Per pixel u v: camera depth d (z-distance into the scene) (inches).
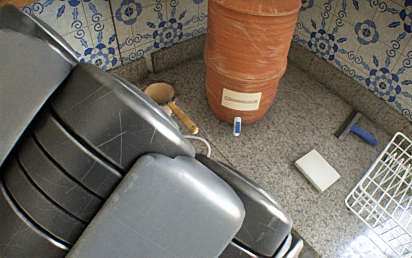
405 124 31.37
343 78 37.41
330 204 27.19
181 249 2.71
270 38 23.48
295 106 37.52
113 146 2.37
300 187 28.68
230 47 25.02
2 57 2.56
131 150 2.44
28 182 2.21
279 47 24.87
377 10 28.36
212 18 24.64
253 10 21.30
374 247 23.52
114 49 34.20
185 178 2.66
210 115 35.73
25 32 2.85
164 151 2.65
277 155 31.63
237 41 24.12
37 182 2.21
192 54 43.68
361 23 31.27
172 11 36.12
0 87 2.46
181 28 39.40
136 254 2.50
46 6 24.27
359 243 23.96
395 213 26.05
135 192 2.43
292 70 43.48
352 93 37.22
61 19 26.47
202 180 2.80
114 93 2.41
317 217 26.18
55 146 2.28
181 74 41.52
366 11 29.74
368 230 24.88
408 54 27.55
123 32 33.33
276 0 22.25
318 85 41.12
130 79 38.58
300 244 5.00
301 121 35.56
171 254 2.67
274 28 22.67
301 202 27.42
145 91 25.13
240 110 31.21
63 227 2.23
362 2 29.55
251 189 3.28
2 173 2.48
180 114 22.60
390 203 26.97
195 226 2.74
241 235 3.13
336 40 36.08
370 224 25.35
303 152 32.01
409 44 26.83
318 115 36.47
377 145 32.99
